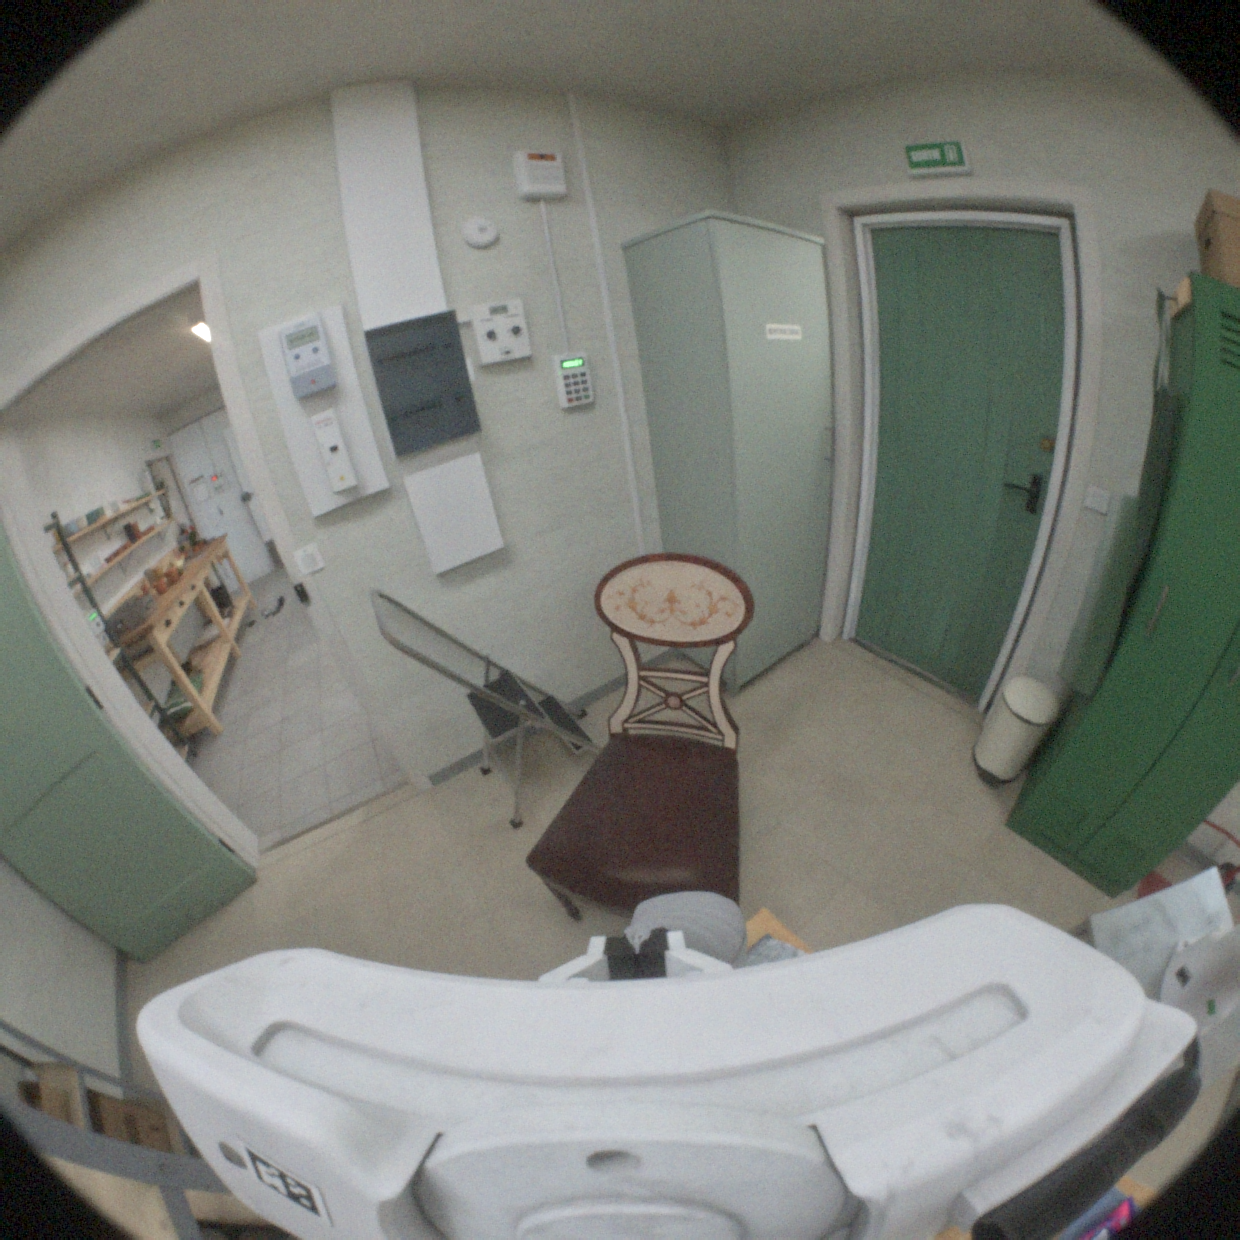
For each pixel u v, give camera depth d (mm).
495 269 1082
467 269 1038
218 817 1278
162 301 570
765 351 1243
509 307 1128
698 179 1223
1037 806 985
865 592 2027
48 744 600
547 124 861
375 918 1234
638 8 365
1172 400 432
